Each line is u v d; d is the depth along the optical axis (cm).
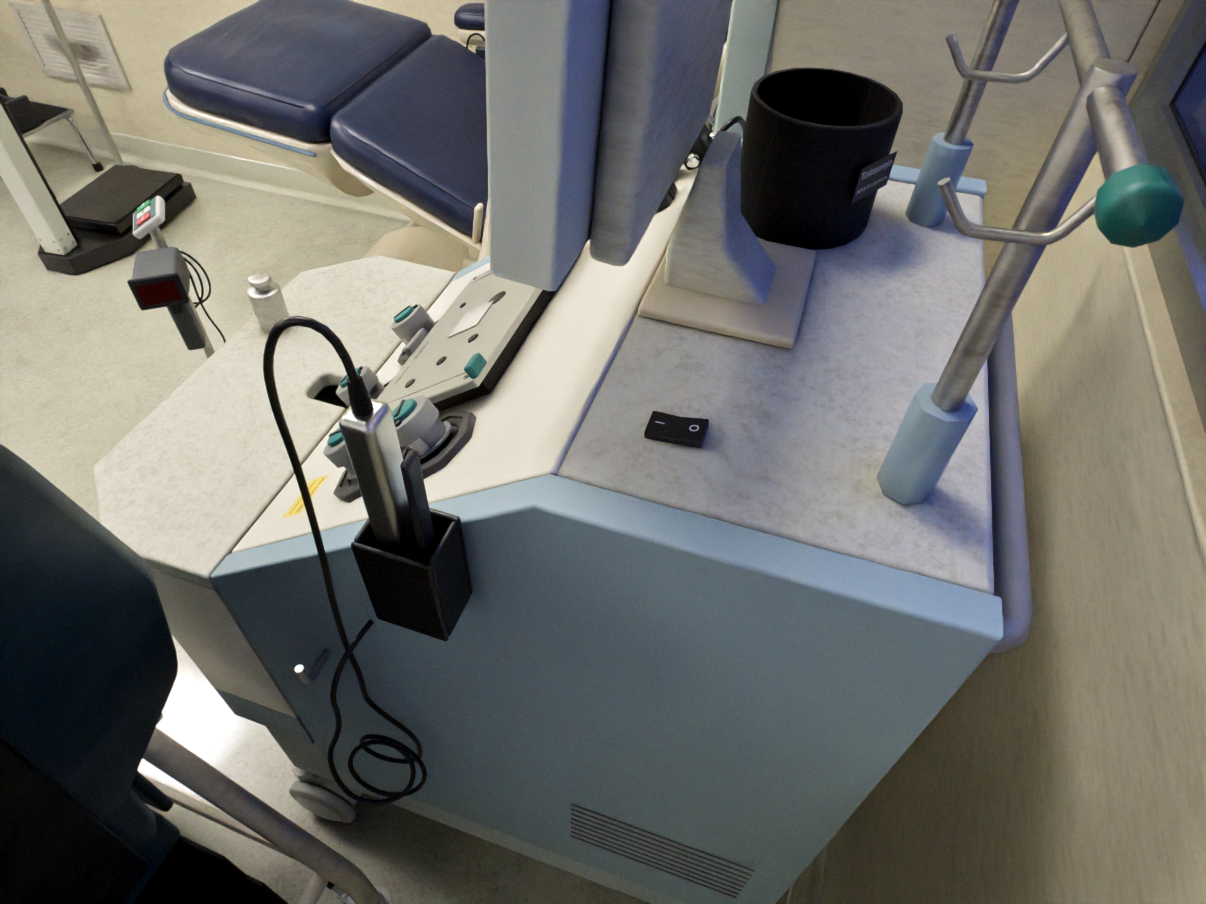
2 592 47.1
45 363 218.8
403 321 81.6
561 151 37.0
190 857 111.8
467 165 172.1
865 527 44.5
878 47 89.4
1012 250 34.1
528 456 49.8
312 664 76.8
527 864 132.7
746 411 50.9
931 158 64.1
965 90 60.1
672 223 67.2
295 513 68.4
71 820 66.5
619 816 79.0
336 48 177.1
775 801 63.3
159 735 86.6
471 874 131.5
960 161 63.2
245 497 76.2
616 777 71.4
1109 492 61.4
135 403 208.5
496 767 80.8
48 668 55.2
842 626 43.1
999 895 62.0
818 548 43.2
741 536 43.6
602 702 60.7
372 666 71.7
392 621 52.1
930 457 42.5
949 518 45.1
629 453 48.0
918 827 85.2
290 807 138.2
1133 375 62.6
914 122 93.8
